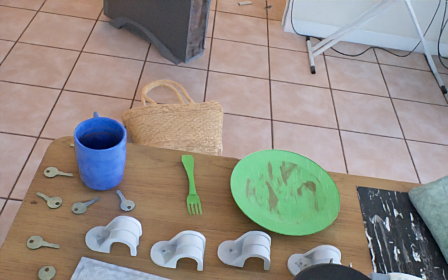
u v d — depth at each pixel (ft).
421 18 9.026
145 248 2.394
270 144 6.832
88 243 2.348
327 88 8.095
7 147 6.064
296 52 8.798
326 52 8.955
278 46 8.862
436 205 2.723
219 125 6.591
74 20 8.498
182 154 2.918
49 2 8.827
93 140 2.666
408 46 9.392
